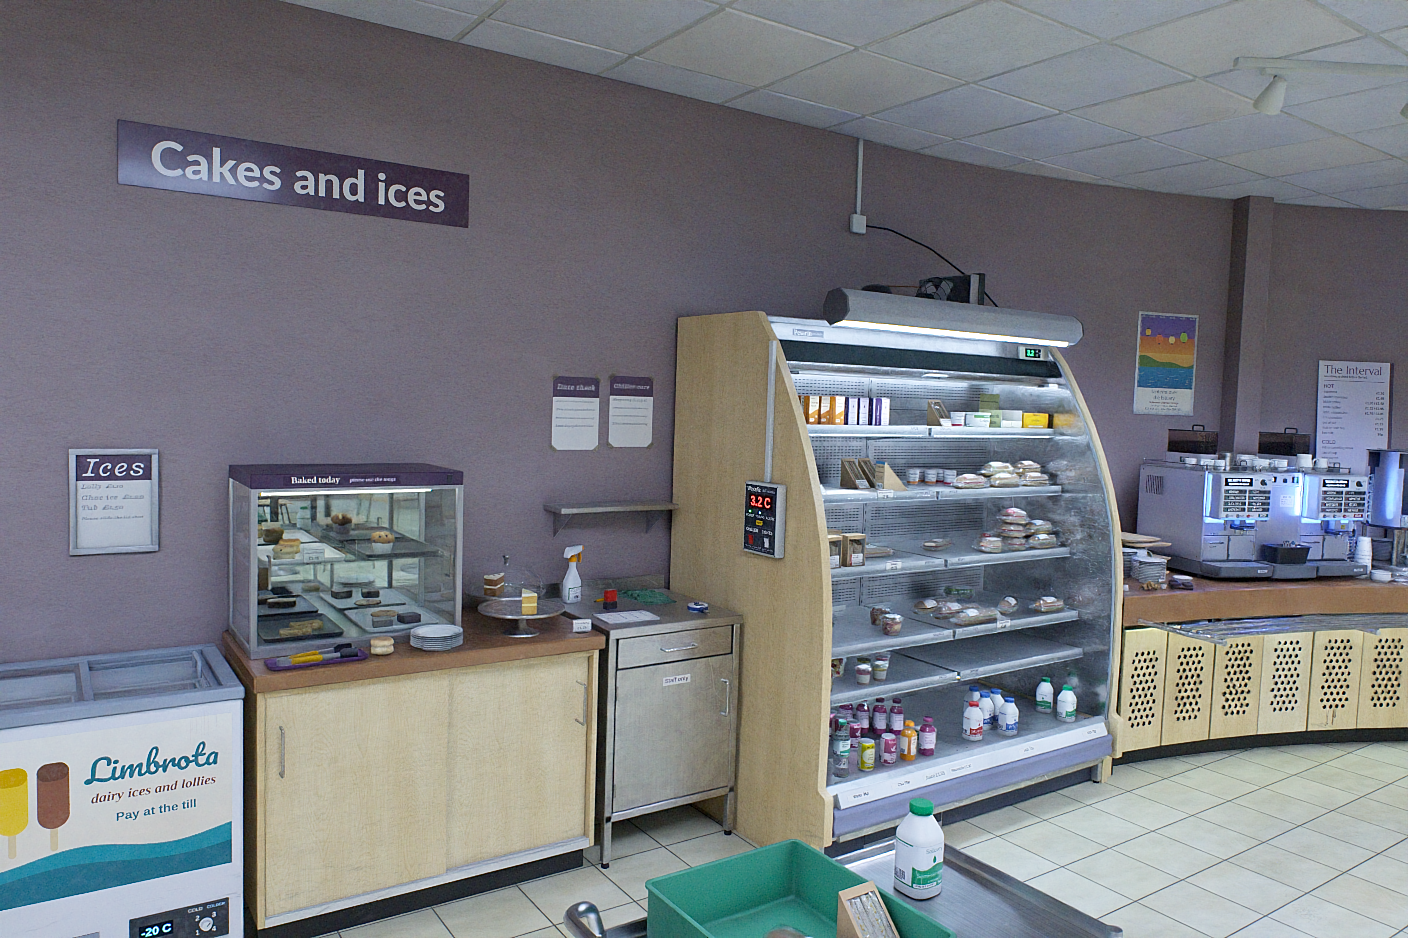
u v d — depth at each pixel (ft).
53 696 9.670
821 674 11.359
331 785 9.778
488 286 12.391
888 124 14.805
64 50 9.726
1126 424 18.785
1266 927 10.725
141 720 8.690
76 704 8.470
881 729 13.896
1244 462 17.273
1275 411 19.506
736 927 5.195
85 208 9.925
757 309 14.785
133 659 10.113
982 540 14.502
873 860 6.043
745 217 14.542
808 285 15.307
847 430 12.994
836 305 11.971
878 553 13.682
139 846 8.747
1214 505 16.235
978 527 16.467
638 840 12.410
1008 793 13.762
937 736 13.913
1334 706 16.528
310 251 11.171
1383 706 16.695
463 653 10.337
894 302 12.282
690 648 11.930
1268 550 16.571
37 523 9.883
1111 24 10.672
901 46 11.557
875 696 12.595
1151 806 13.984
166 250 10.360
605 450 13.497
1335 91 12.545
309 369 11.256
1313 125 14.111
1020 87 12.892
